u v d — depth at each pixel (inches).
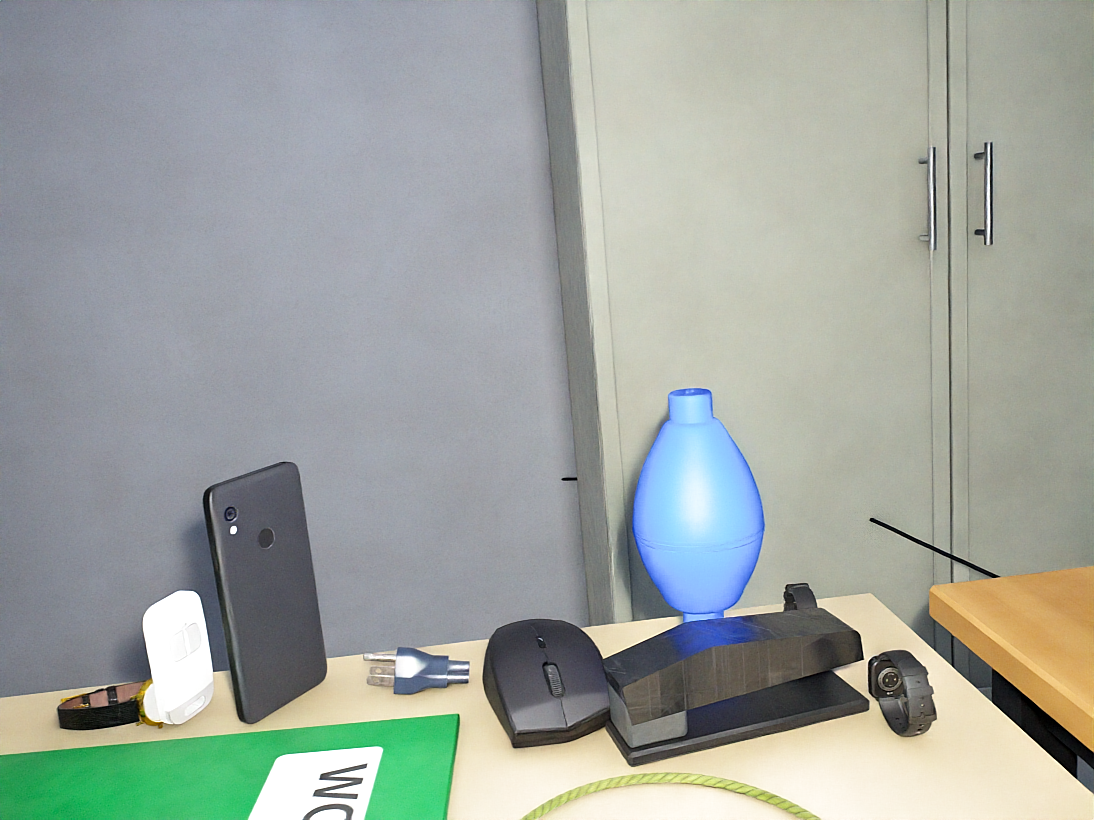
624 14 58.72
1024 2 60.70
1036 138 62.39
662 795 18.66
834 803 17.95
